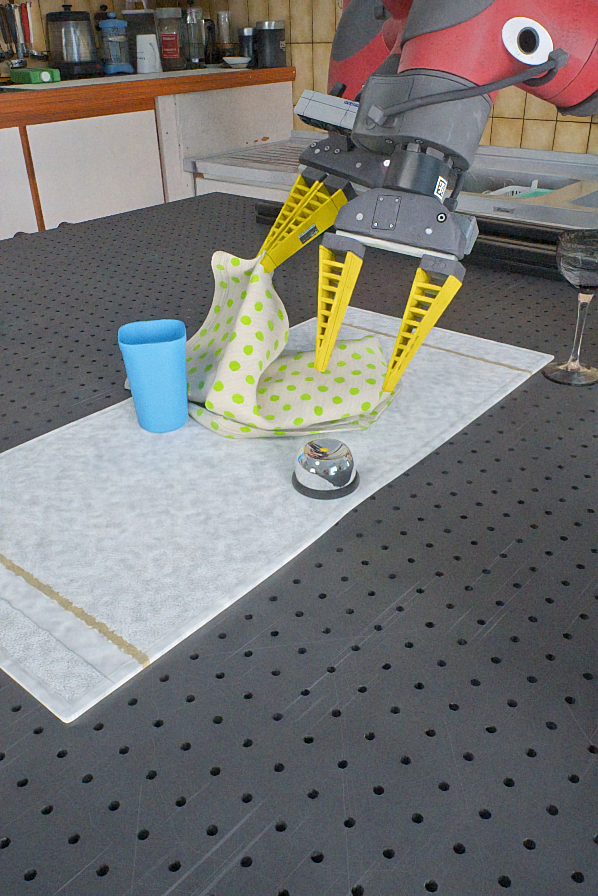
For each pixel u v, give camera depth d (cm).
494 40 58.2
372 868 36.9
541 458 70.2
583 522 61.3
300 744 43.3
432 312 61.3
